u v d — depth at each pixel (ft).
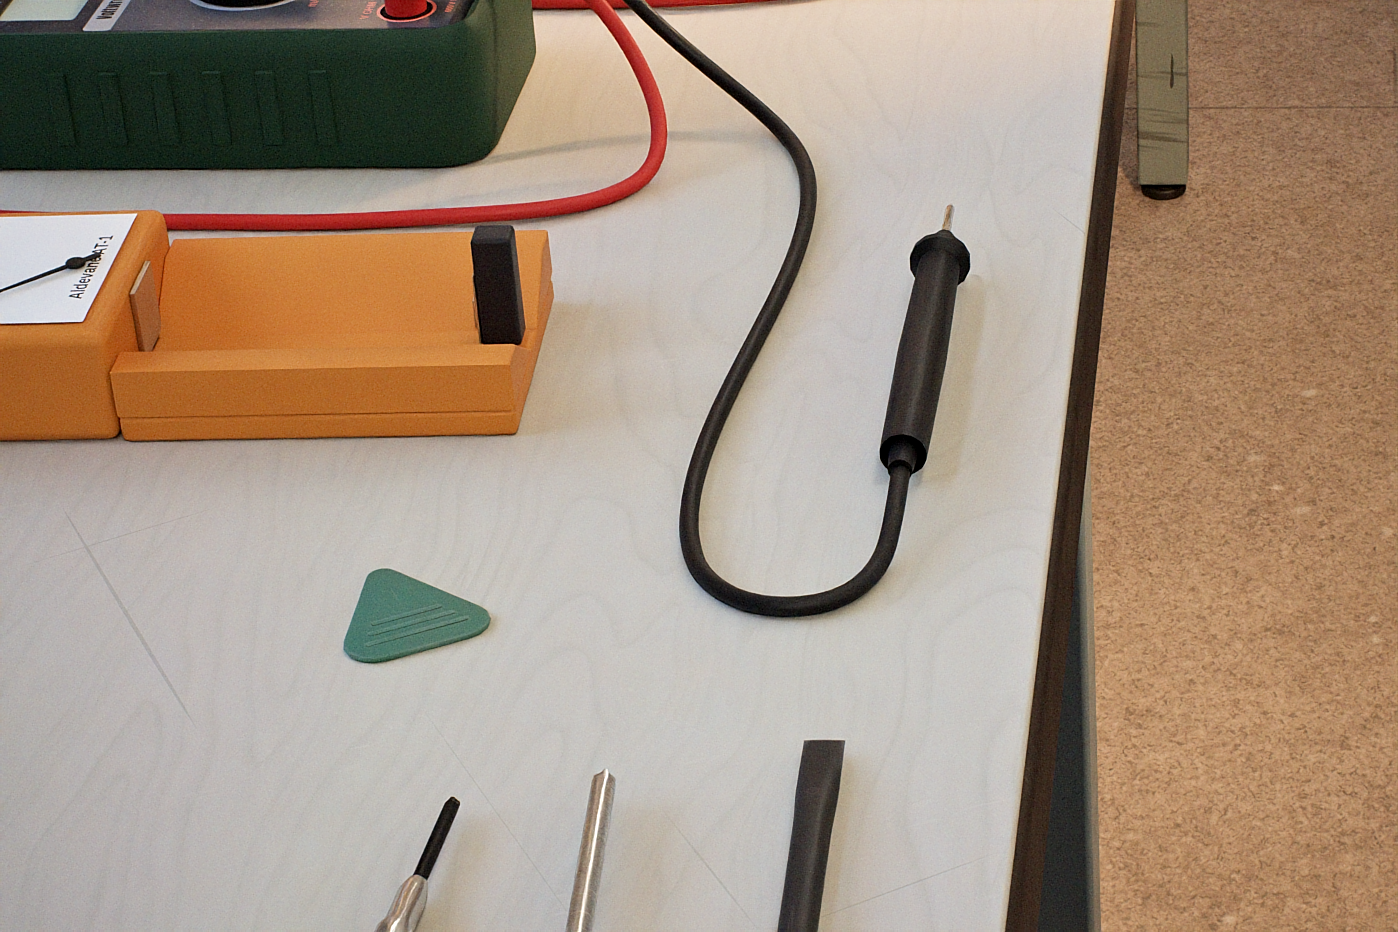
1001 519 2.116
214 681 2.029
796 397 2.261
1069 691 4.154
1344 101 9.408
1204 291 8.558
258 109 2.581
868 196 2.500
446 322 2.335
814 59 2.708
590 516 2.155
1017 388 2.250
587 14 2.815
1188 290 8.568
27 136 2.621
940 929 1.784
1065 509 2.138
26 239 2.359
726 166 2.559
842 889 1.819
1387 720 6.978
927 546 2.096
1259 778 6.846
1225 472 7.830
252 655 2.050
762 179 2.536
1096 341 2.435
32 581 2.138
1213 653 7.226
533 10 2.830
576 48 2.760
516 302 2.289
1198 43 9.795
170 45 2.569
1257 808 6.764
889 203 2.488
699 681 1.992
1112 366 8.276
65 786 1.950
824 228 2.462
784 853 1.849
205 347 2.338
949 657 1.994
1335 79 9.530
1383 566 7.456
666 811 1.888
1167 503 7.737
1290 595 7.388
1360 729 6.959
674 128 2.621
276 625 2.075
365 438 2.258
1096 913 4.365
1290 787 6.813
